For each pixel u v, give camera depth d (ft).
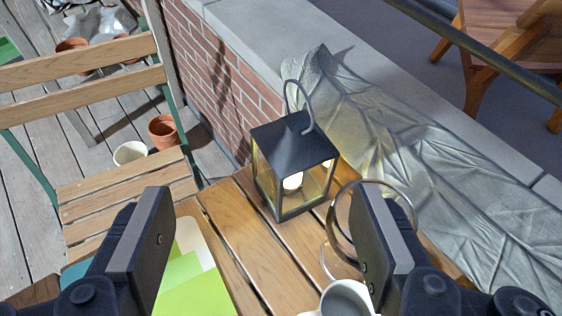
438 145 2.122
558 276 1.641
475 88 5.287
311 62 2.340
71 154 5.068
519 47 4.366
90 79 4.648
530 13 4.030
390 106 2.317
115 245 0.304
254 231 1.873
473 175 1.992
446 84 6.383
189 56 4.360
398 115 2.267
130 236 0.297
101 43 2.514
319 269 1.759
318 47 2.423
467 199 1.878
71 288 0.247
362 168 1.991
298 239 1.854
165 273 1.707
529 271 1.647
